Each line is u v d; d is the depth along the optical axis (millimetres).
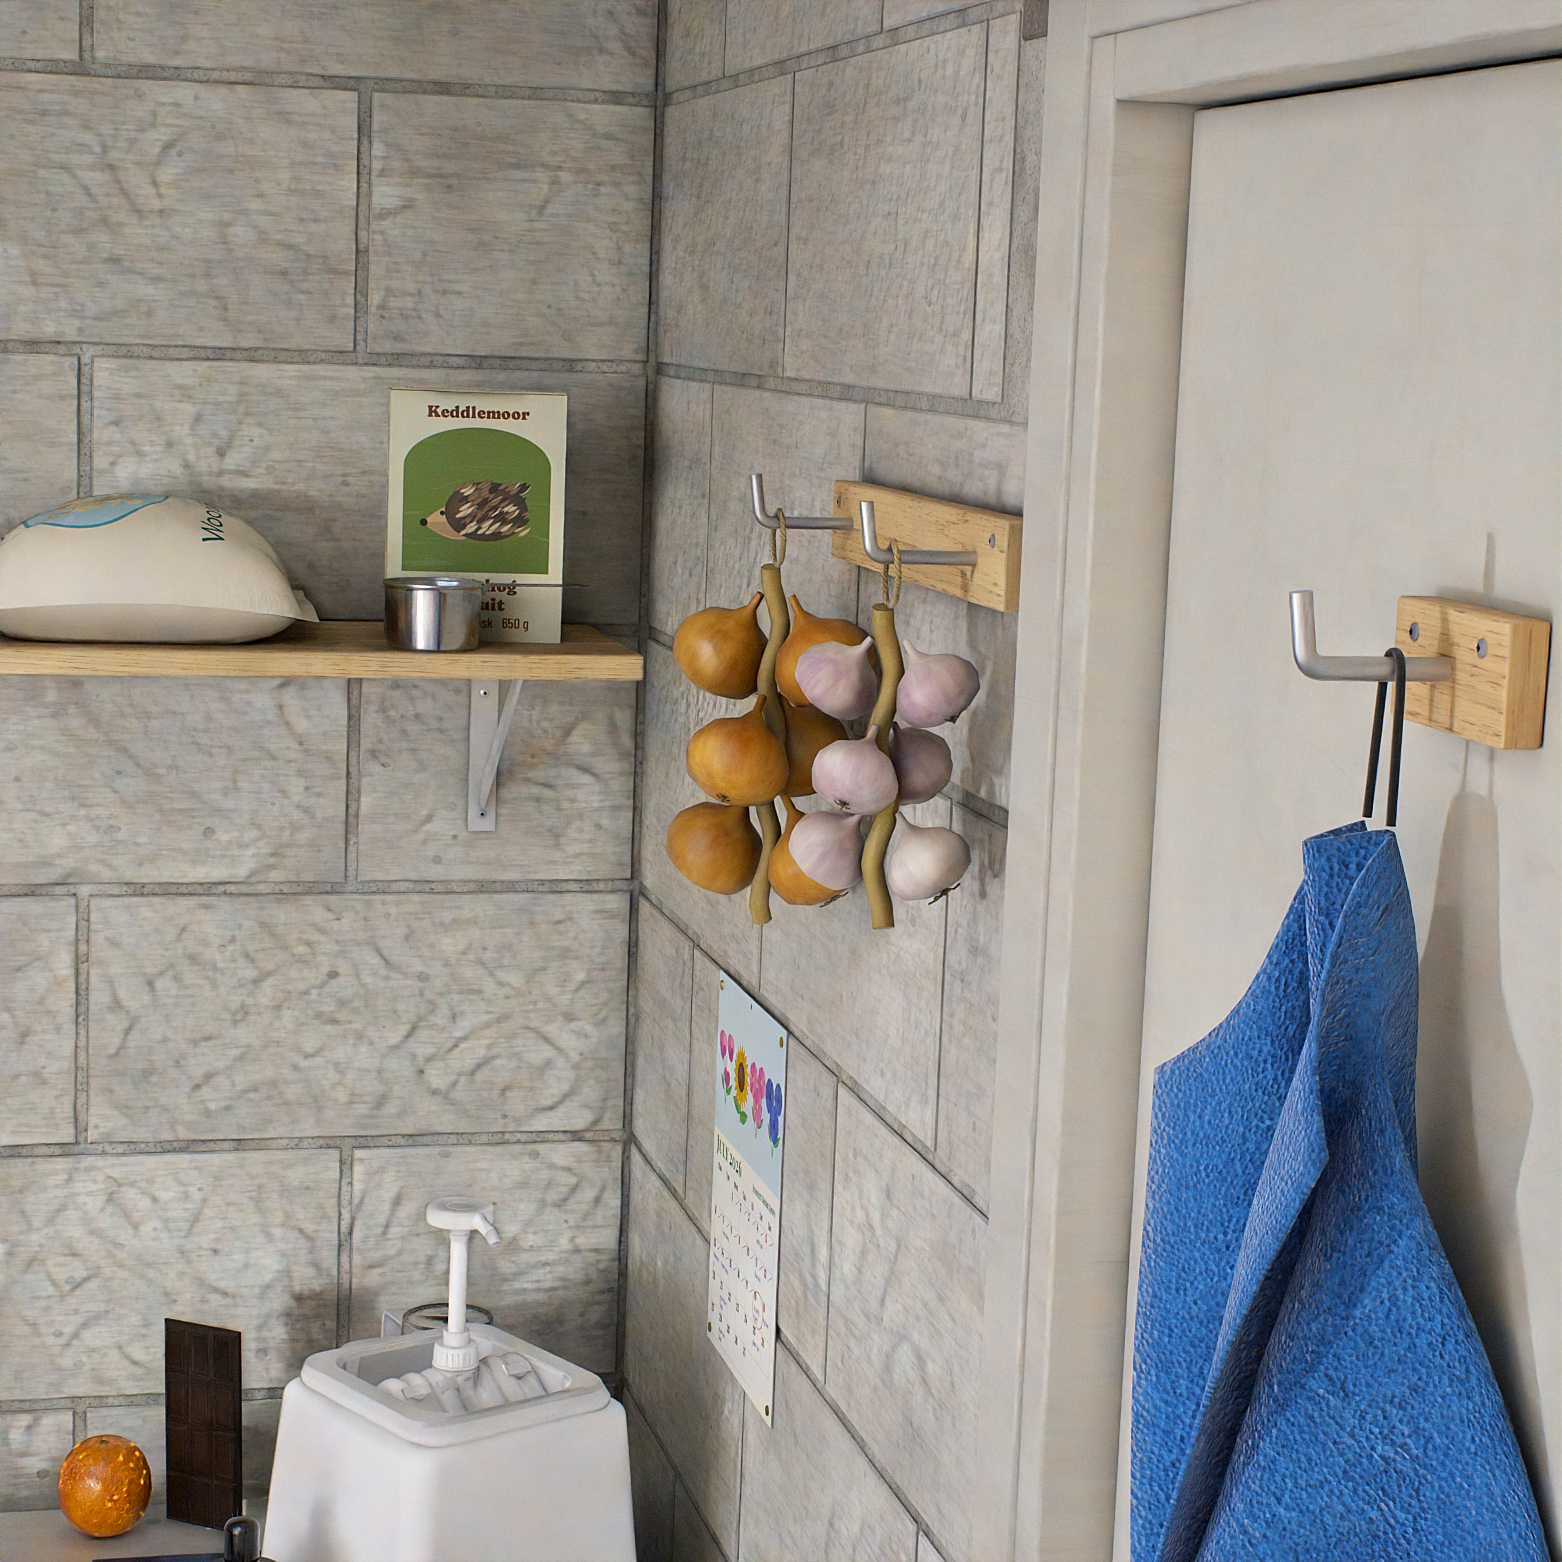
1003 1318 1690
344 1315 2735
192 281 2565
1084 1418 1646
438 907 2696
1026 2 1704
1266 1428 1228
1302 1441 1221
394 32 2573
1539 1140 1199
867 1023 2014
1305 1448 1220
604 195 2636
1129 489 1573
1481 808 1246
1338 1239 1221
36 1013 2627
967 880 1807
